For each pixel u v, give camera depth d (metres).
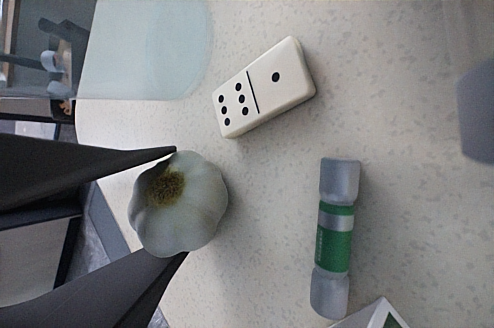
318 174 0.091
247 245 0.113
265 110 0.095
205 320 0.133
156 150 0.102
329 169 0.076
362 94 0.081
